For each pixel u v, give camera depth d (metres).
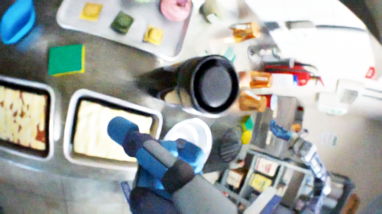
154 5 0.304
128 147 0.069
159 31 0.317
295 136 0.508
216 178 2.113
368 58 0.230
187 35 0.385
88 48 0.238
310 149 0.439
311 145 0.441
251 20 0.485
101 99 0.266
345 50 0.326
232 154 0.632
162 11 0.302
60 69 0.193
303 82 0.653
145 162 0.065
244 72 0.508
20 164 0.144
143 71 0.329
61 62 0.191
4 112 0.099
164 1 0.285
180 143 0.101
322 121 1.363
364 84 0.384
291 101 1.382
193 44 0.403
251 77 0.565
